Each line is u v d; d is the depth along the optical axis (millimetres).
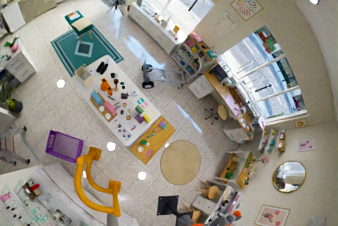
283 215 1158
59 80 1797
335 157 948
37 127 1437
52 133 1491
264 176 2145
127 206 1914
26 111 1339
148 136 1637
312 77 1390
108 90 1345
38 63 1554
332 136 1211
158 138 1775
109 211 992
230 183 2735
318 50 1034
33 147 1319
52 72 1728
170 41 2728
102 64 1574
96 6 2421
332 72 823
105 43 2398
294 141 2083
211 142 3161
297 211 1009
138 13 2565
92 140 1943
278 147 2220
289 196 1346
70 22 1644
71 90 1904
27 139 1273
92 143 1931
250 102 2738
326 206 614
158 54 3011
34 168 1045
